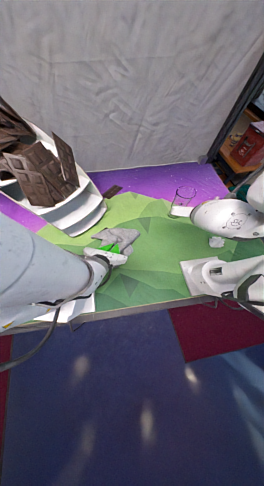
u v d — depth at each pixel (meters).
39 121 0.419
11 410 0.852
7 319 0.168
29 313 0.204
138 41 0.306
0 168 0.250
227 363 0.944
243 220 0.176
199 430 0.814
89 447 0.788
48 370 0.932
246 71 0.377
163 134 0.512
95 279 0.219
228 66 0.364
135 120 0.456
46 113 0.405
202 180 0.609
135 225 0.512
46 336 0.142
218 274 0.305
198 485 0.731
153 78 0.366
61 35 0.284
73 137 0.480
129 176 0.621
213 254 0.462
